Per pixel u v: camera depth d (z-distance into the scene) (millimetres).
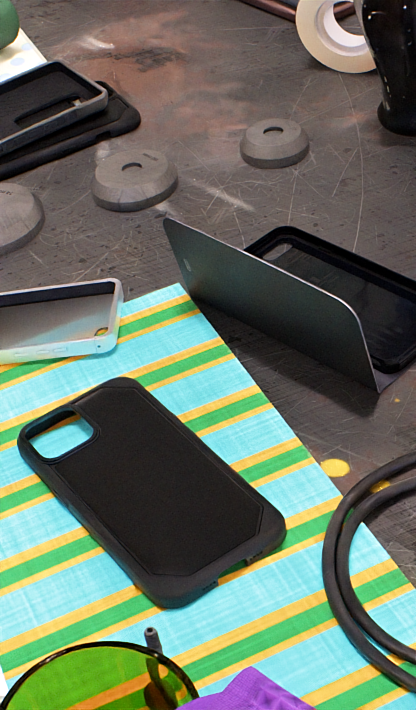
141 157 817
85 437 642
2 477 622
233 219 789
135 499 596
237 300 693
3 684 529
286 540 592
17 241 768
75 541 592
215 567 567
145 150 823
